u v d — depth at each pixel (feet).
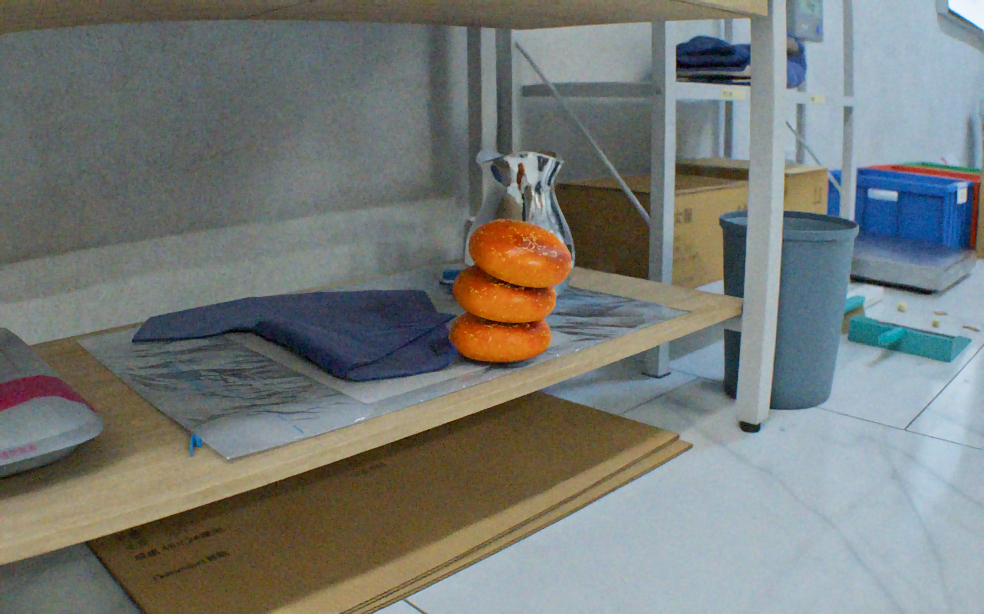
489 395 2.750
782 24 3.530
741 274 4.215
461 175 5.316
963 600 2.375
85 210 3.646
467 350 2.960
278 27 4.219
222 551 2.807
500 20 3.848
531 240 2.890
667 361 4.859
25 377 2.195
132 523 1.907
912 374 4.708
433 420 2.589
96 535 1.836
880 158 10.614
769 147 3.620
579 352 3.175
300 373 2.935
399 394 2.739
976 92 14.775
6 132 3.279
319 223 4.626
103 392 2.717
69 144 3.527
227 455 2.214
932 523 2.940
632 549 2.956
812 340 4.129
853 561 2.748
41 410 2.015
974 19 13.615
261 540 2.907
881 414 4.116
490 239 2.885
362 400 2.667
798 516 3.122
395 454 3.679
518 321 2.922
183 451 2.262
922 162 11.420
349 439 2.376
